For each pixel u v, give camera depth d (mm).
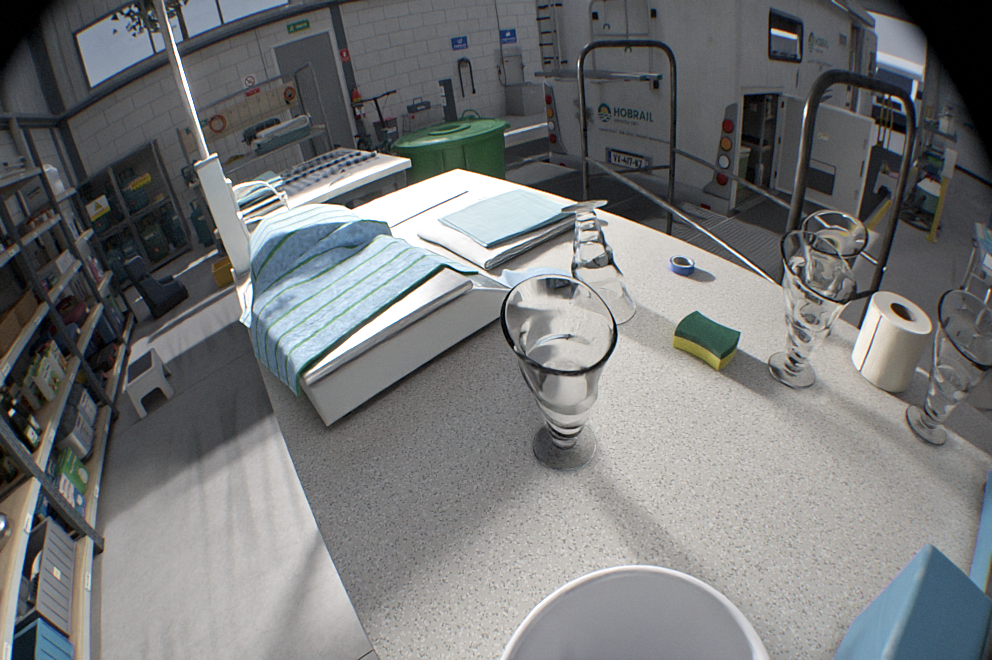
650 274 749
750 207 3141
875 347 454
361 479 522
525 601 386
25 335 1522
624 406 535
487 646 362
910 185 3635
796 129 2911
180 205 5174
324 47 5224
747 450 452
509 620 376
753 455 446
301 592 1421
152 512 1792
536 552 420
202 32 4175
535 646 220
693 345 572
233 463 1941
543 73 3375
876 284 906
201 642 1305
